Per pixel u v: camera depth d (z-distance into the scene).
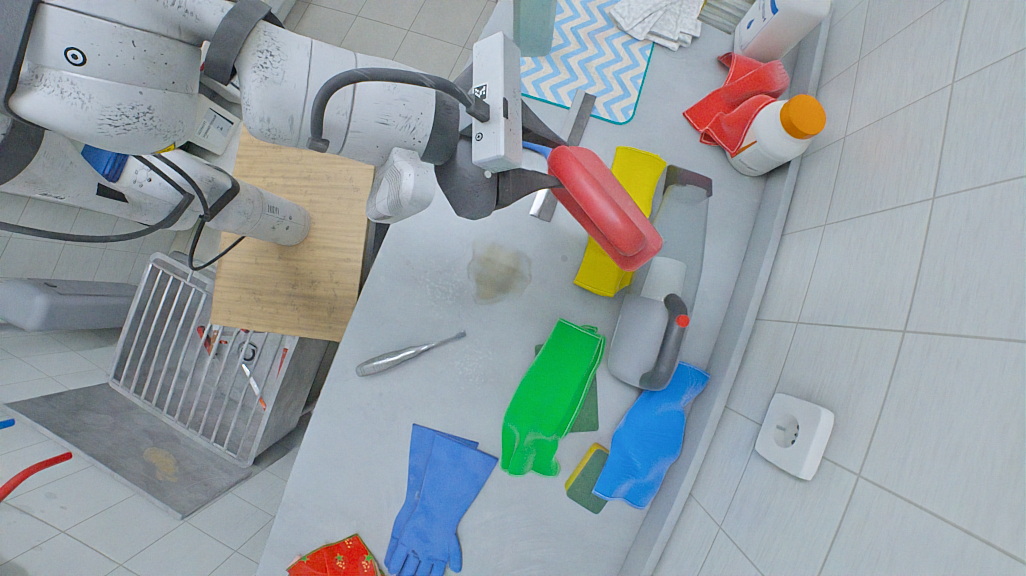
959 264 0.268
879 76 0.433
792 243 0.517
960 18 0.335
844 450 0.311
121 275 1.350
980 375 0.227
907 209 0.337
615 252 0.336
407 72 0.176
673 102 0.626
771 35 0.551
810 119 0.466
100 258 1.240
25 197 0.952
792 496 0.345
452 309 0.597
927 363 0.267
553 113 0.627
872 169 0.403
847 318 0.371
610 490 0.522
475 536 0.559
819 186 0.497
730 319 0.566
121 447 0.794
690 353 0.583
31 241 1.001
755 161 0.558
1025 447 0.194
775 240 0.539
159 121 0.159
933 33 0.363
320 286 0.705
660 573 0.487
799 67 0.613
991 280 0.241
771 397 0.441
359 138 0.217
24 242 0.985
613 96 0.624
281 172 0.731
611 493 0.523
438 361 0.589
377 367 0.560
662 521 0.507
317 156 0.732
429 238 0.609
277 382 0.972
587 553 0.553
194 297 1.220
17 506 0.582
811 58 0.580
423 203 0.221
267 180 0.729
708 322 0.587
